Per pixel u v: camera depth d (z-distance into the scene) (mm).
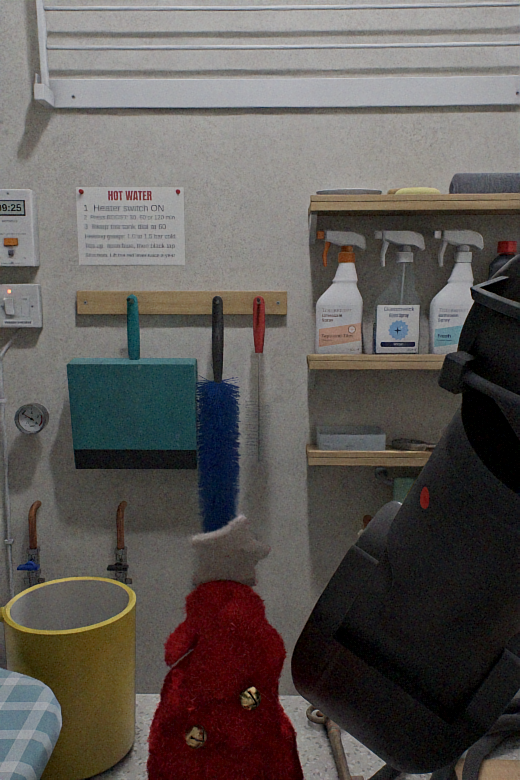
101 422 1422
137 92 1394
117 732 447
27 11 1389
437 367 1352
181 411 1411
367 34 1380
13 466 1518
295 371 1475
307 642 330
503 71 1384
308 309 1457
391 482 1422
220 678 326
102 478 1517
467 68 1385
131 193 1431
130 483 1517
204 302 1444
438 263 1438
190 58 1394
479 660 284
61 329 1474
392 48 1383
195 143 1416
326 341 1388
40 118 1416
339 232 1371
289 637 1558
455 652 284
